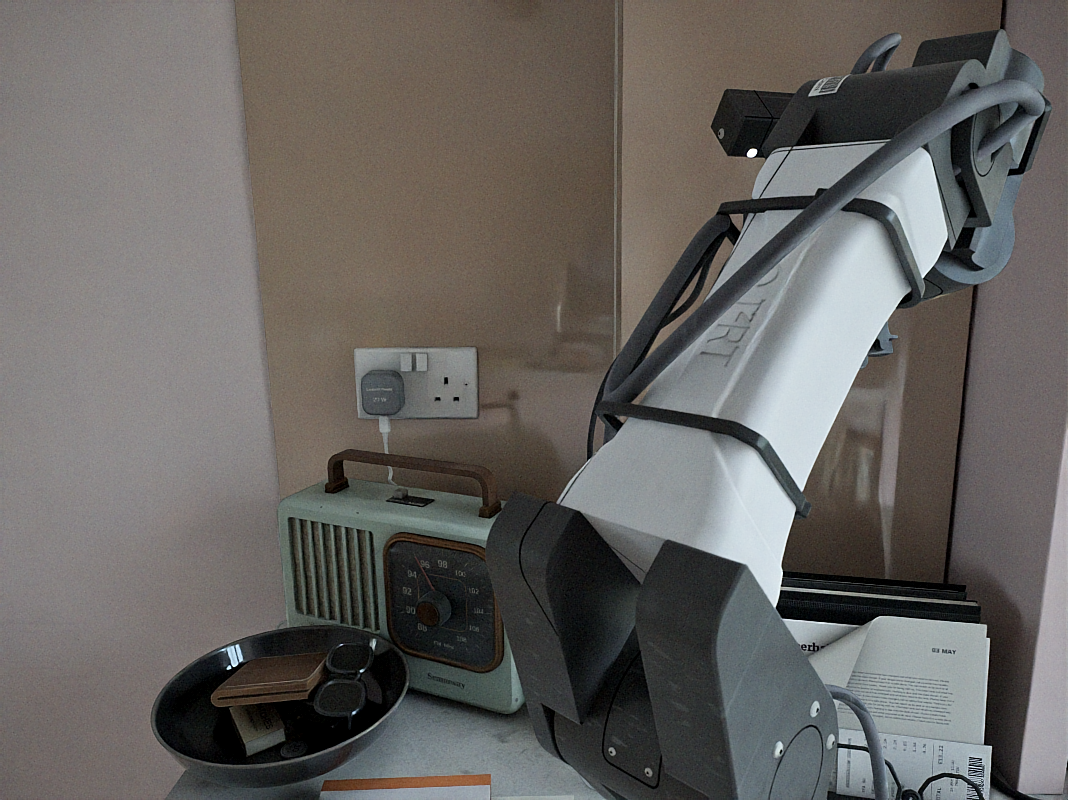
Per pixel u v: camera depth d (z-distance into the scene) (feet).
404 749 2.597
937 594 2.407
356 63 2.935
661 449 0.860
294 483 3.311
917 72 1.051
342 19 2.904
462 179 3.006
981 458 2.543
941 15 2.382
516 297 3.093
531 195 3.006
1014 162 1.260
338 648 2.747
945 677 2.247
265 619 3.474
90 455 3.349
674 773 0.824
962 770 2.249
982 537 2.540
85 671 3.579
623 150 2.514
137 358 3.245
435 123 2.967
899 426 2.661
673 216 2.551
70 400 3.300
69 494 3.393
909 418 2.653
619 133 2.663
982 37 1.244
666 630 0.731
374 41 2.915
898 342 2.600
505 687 2.682
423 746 2.610
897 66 2.419
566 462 3.229
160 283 3.172
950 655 2.241
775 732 0.810
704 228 1.056
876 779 1.442
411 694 2.894
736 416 0.847
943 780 2.261
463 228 3.046
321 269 3.109
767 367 0.870
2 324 3.243
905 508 2.722
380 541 2.779
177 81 2.998
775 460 0.846
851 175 0.798
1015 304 2.340
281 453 3.285
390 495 2.943
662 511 0.808
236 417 3.278
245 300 3.169
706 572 0.728
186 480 3.351
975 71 1.048
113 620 3.515
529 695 0.968
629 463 0.869
